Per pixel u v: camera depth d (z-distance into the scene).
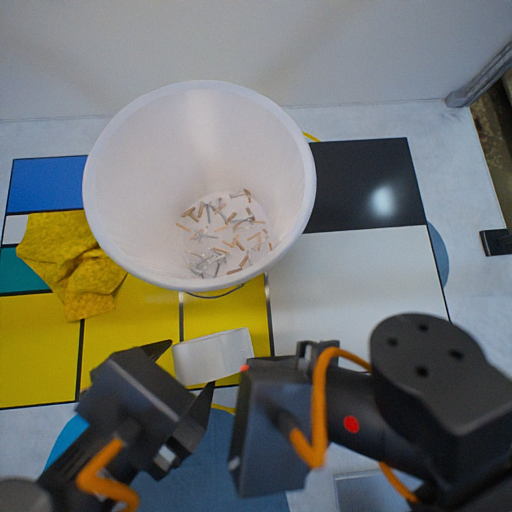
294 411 0.165
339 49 0.506
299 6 0.427
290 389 0.166
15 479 0.132
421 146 0.626
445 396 0.126
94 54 0.476
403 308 0.533
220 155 0.459
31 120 0.609
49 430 0.467
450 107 0.654
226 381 0.492
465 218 0.586
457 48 0.526
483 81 0.582
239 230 0.557
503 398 0.118
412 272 0.551
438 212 0.588
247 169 0.481
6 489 0.129
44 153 0.591
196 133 0.402
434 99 0.658
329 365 0.239
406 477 0.454
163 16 0.425
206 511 0.446
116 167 0.336
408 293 0.541
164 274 0.289
